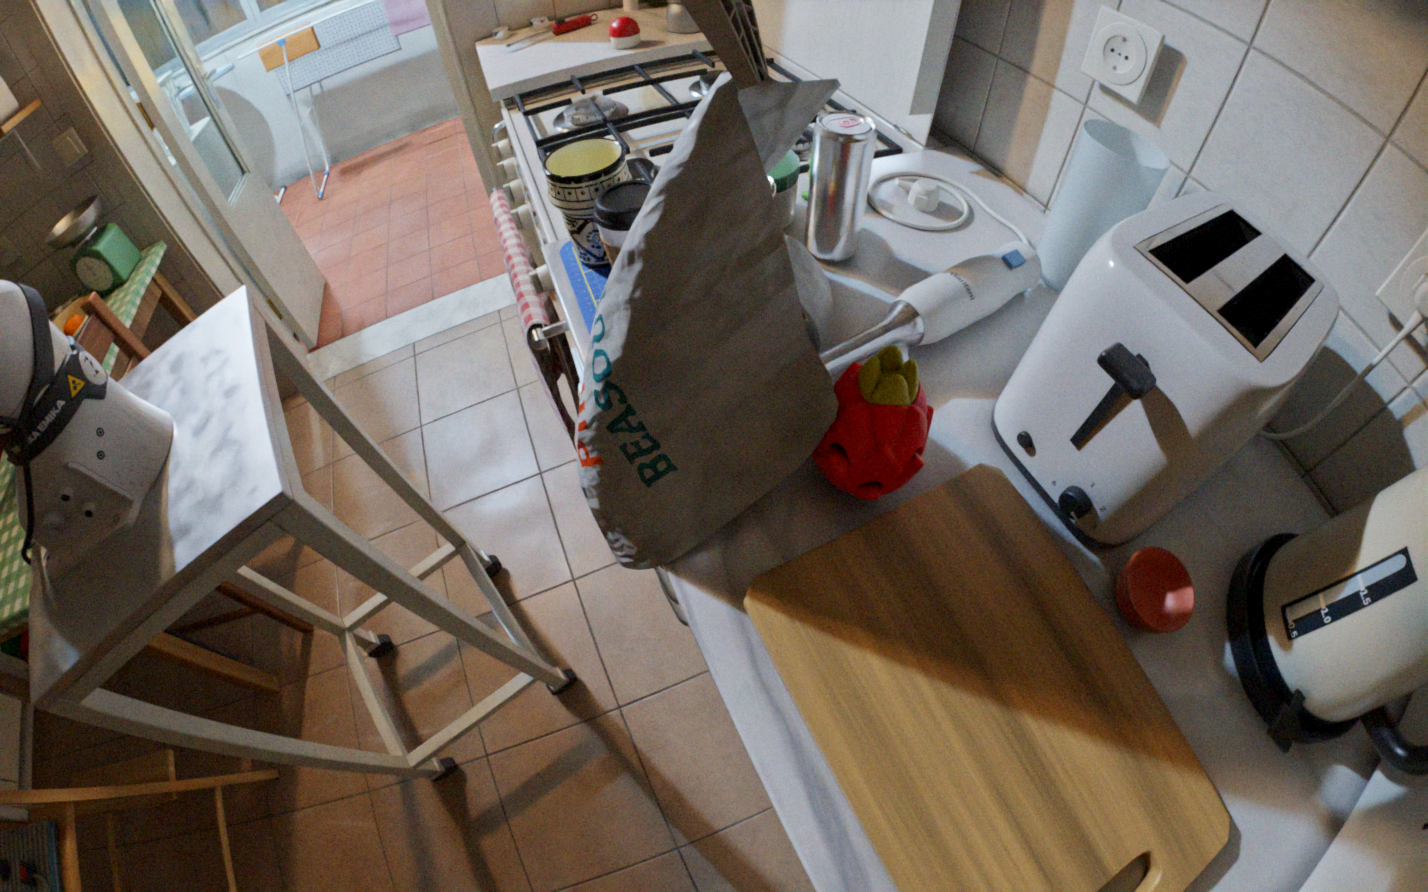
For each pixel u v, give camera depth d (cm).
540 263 176.5
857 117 44.9
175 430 40.4
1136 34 37.9
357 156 273.8
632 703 112.3
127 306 86.3
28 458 25.1
